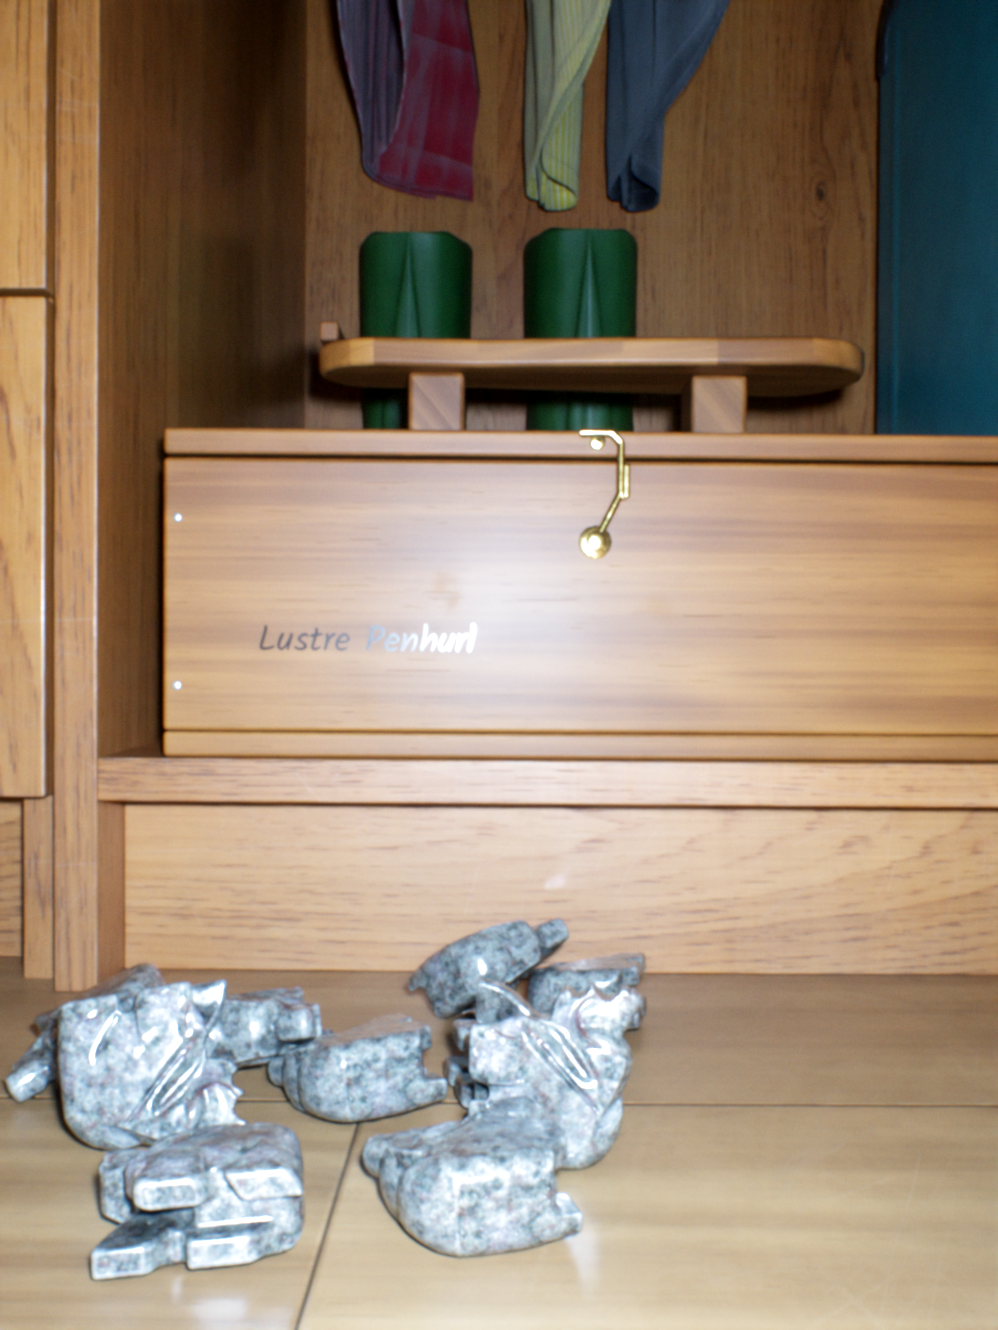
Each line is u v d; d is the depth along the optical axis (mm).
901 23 918
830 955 590
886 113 954
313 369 1114
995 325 741
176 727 553
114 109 564
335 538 552
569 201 1054
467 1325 283
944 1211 342
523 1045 364
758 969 590
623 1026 369
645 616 555
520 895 589
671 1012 528
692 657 555
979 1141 391
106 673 561
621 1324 284
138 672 611
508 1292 298
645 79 876
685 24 779
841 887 589
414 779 548
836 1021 516
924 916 589
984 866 588
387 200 1110
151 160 625
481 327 1113
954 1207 344
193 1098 376
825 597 556
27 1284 299
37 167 543
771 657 556
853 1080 446
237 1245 304
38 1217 334
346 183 1110
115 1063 372
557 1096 363
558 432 553
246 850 589
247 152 857
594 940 590
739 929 589
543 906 589
